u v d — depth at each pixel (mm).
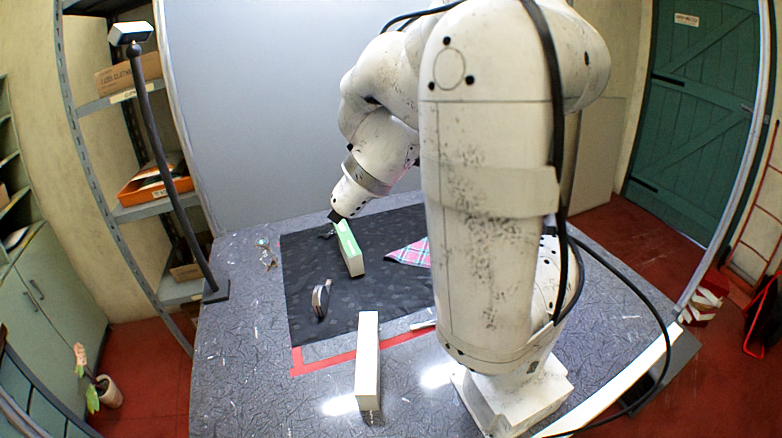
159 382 1079
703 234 1666
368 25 701
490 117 130
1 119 521
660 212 2038
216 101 654
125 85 675
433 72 143
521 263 156
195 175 696
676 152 1784
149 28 358
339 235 691
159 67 705
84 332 1009
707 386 839
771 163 1017
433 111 151
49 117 772
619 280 582
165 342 1287
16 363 335
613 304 528
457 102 137
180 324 1404
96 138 940
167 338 1312
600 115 1888
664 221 2025
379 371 447
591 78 161
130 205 801
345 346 501
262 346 497
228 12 566
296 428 370
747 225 1280
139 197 802
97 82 621
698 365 954
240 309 573
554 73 117
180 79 593
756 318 871
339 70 733
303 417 386
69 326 901
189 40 560
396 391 426
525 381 335
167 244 1296
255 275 663
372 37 720
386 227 813
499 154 135
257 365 462
